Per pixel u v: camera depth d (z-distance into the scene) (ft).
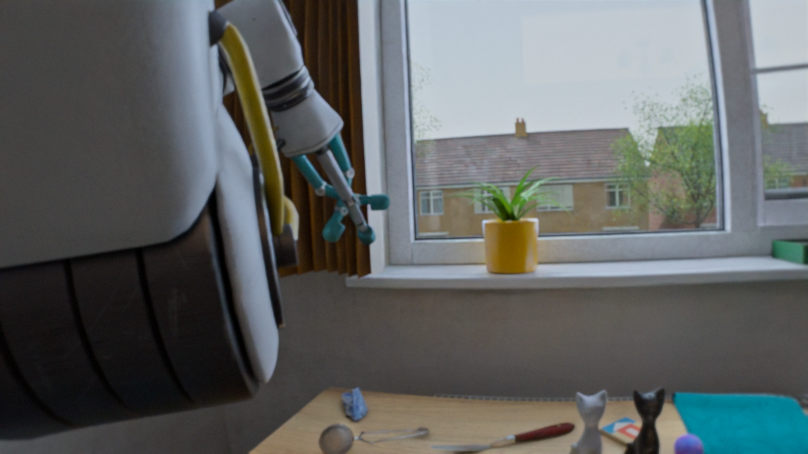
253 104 0.371
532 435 1.824
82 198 0.254
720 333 2.313
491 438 1.889
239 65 0.352
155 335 0.307
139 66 0.230
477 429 1.989
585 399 1.522
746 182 2.592
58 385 0.288
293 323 3.136
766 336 2.228
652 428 1.429
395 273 2.915
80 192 0.251
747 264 2.296
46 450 1.922
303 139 1.529
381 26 3.303
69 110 0.223
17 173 0.229
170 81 0.248
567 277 2.464
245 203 0.369
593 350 2.549
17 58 0.199
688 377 2.375
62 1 0.195
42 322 0.271
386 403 2.345
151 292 0.300
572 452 1.550
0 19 0.188
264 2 1.232
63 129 0.227
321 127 1.535
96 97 0.226
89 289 0.282
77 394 0.298
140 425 2.526
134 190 0.267
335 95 2.594
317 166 2.677
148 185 0.269
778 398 1.772
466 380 2.786
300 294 3.107
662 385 2.424
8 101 0.208
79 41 0.207
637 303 2.465
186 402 0.357
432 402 2.336
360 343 2.989
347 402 2.247
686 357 2.378
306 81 1.483
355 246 2.647
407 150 3.290
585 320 2.560
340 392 2.510
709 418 1.747
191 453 2.948
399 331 2.904
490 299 2.725
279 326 0.448
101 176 0.252
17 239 0.249
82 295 0.280
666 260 2.747
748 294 2.258
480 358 2.755
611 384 2.519
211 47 0.347
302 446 1.861
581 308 2.565
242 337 0.401
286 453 1.791
